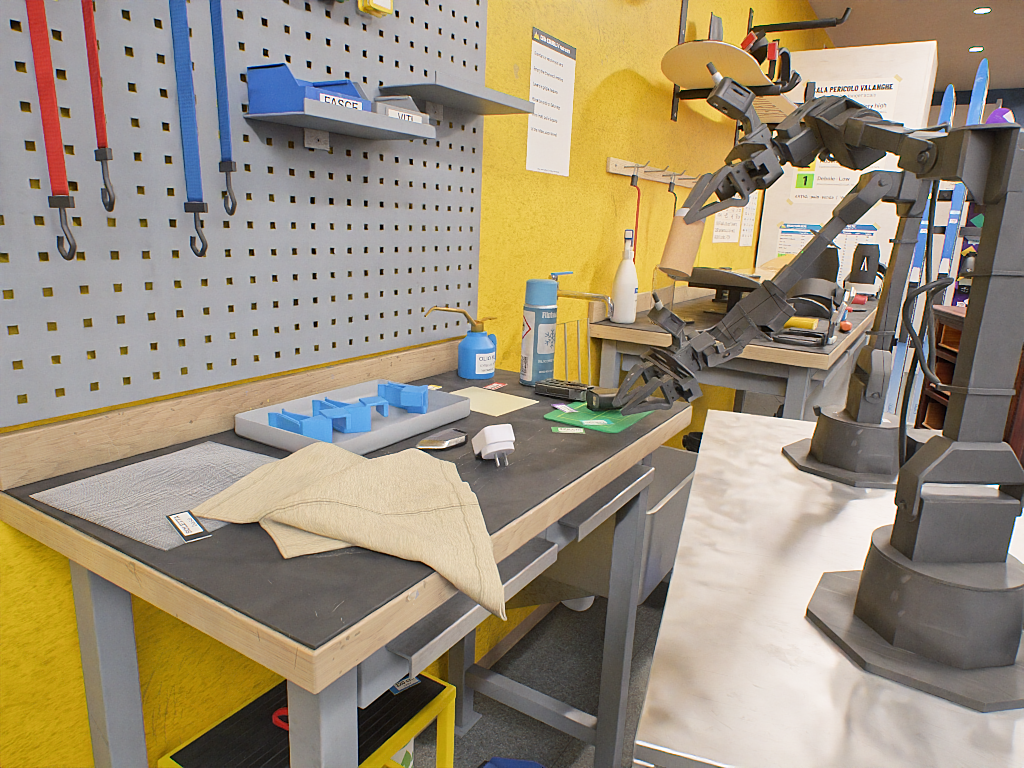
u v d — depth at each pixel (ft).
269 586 1.910
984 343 1.854
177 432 2.978
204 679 3.393
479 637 5.716
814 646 2.005
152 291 2.789
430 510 2.320
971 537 1.969
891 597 1.977
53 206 2.293
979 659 1.886
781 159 2.818
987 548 1.981
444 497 2.386
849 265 10.938
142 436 2.845
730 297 7.523
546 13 5.005
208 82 2.843
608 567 4.926
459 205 4.425
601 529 4.880
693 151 8.221
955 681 1.830
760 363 5.885
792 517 2.900
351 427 3.205
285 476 2.625
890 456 3.366
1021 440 5.529
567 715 4.691
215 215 2.971
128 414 2.779
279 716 3.370
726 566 2.453
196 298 2.960
